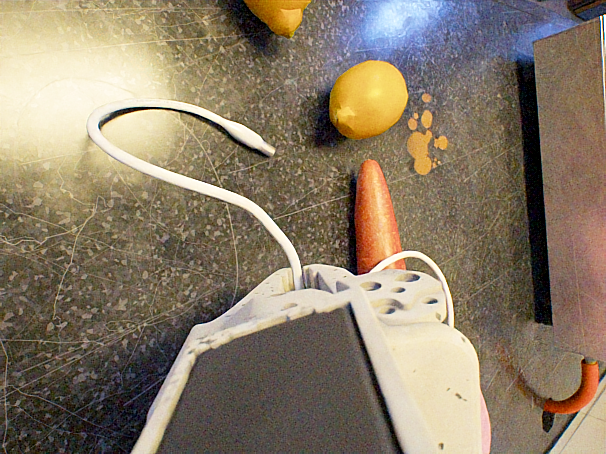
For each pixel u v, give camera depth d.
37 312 0.152
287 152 0.227
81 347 0.162
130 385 0.174
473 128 0.359
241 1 0.208
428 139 0.314
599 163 0.364
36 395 0.152
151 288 0.179
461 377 0.064
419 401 0.065
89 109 0.163
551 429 0.477
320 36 0.243
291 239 0.229
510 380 0.407
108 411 0.168
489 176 0.378
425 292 0.079
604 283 0.378
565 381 0.506
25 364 0.150
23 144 0.149
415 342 0.063
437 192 0.323
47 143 0.154
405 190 0.296
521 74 0.422
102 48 0.166
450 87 0.335
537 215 0.449
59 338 0.157
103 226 0.167
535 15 0.445
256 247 0.214
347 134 0.227
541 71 0.391
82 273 0.162
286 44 0.226
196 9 0.192
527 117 0.432
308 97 0.237
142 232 0.177
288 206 0.228
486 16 0.373
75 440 0.160
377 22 0.276
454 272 0.339
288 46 0.227
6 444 0.146
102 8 0.166
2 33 0.145
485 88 0.373
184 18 0.188
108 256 0.168
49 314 0.155
